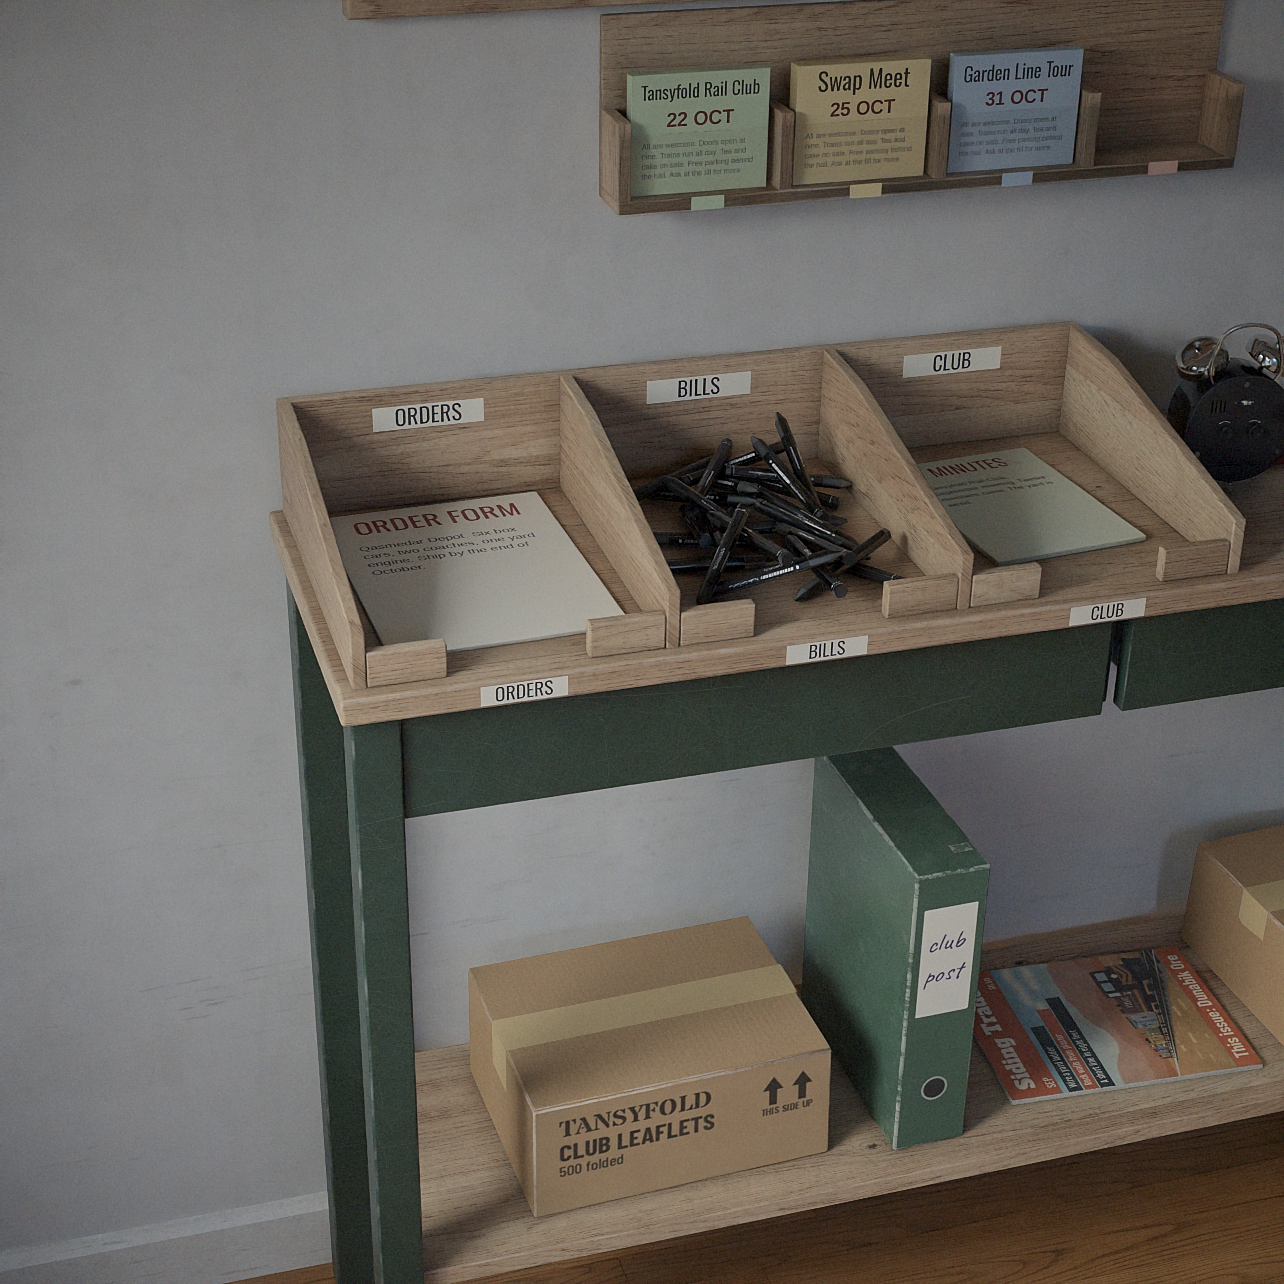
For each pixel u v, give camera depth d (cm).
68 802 210.3
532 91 192.5
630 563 186.2
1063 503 203.6
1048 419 218.9
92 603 201.9
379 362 199.6
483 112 192.1
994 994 240.9
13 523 196.3
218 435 198.2
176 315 192.2
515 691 175.1
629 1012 217.2
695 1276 242.8
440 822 223.6
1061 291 217.1
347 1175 232.2
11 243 185.2
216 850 217.4
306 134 188.4
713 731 185.5
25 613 200.4
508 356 203.0
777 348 210.8
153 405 195.2
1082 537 197.4
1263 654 199.1
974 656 189.9
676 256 203.5
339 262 194.3
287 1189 239.0
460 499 203.9
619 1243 209.3
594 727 181.8
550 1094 206.3
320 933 217.5
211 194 188.3
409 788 179.2
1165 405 226.8
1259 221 220.2
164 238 188.9
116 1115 228.1
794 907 242.1
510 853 227.9
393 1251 200.2
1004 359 214.3
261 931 223.2
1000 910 251.1
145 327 191.9
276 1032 229.3
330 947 218.6
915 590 183.8
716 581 185.5
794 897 241.5
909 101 198.0
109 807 211.8
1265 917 234.2
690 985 221.1
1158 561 191.0
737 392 207.4
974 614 185.3
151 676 207.0
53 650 202.9
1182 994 241.3
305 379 198.3
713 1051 212.2
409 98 189.6
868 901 216.8
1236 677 199.4
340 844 213.6
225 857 218.1
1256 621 197.1
